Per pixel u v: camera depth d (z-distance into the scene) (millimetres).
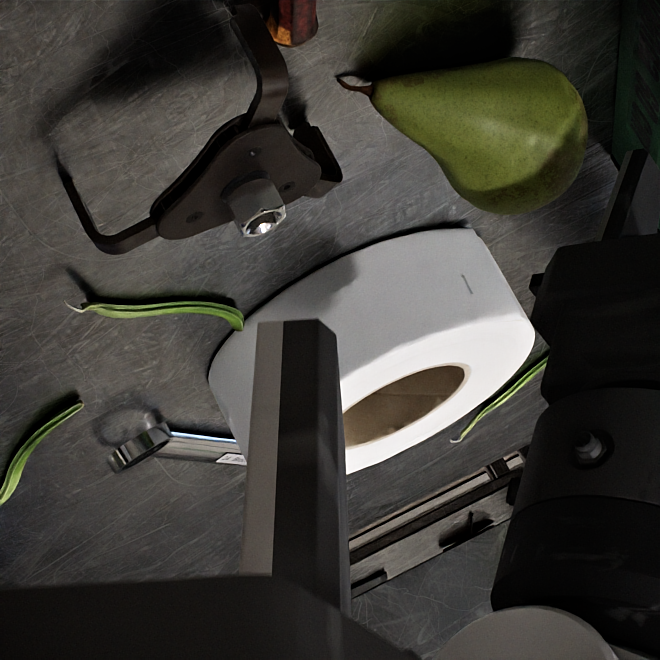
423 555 2850
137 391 785
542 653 466
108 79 541
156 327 730
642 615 499
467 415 1077
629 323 574
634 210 632
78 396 758
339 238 737
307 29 542
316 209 700
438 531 2741
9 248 608
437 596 1273
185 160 611
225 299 738
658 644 495
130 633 126
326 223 717
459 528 2794
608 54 698
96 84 540
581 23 661
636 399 529
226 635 125
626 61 694
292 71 590
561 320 594
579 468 526
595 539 503
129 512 936
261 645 124
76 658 124
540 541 515
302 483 159
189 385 808
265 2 543
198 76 564
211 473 942
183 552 1054
